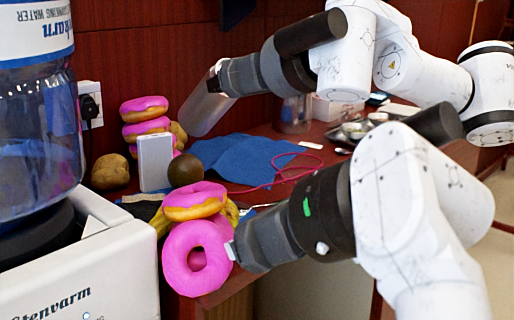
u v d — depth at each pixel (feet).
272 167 3.697
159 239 2.566
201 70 3.953
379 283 1.180
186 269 2.226
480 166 10.809
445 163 1.276
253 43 4.335
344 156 3.968
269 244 1.651
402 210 1.123
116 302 2.145
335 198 1.412
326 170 1.523
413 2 6.456
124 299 2.176
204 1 3.801
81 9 3.074
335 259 1.542
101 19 3.192
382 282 1.168
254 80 2.259
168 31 3.615
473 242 1.372
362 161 1.306
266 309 5.158
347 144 4.145
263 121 4.710
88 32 3.151
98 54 3.237
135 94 3.533
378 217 1.175
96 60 3.237
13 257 1.957
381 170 1.233
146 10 3.430
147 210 2.951
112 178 3.150
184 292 2.196
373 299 4.190
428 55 2.138
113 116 3.440
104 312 2.108
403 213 1.117
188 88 3.896
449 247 1.088
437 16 7.137
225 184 3.401
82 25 3.104
